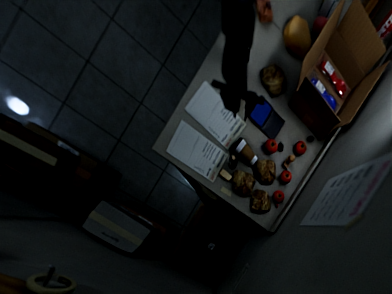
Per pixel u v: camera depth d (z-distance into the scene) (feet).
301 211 2.374
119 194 4.553
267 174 2.747
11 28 3.419
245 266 3.397
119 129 4.252
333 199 1.738
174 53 4.229
